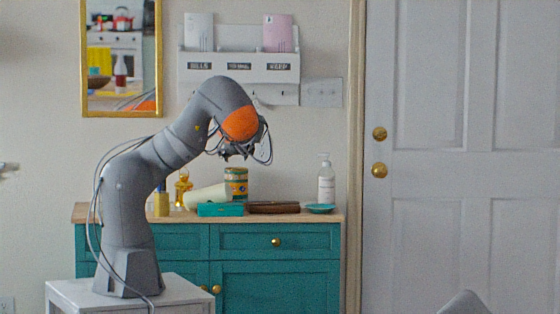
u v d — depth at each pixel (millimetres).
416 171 6169
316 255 5819
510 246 6293
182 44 5917
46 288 5317
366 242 6195
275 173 6083
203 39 5912
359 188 6138
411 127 6132
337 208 5965
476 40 6100
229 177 5944
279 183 6094
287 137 6062
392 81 6081
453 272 6280
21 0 5806
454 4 6060
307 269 5825
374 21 6023
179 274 5762
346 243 6171
